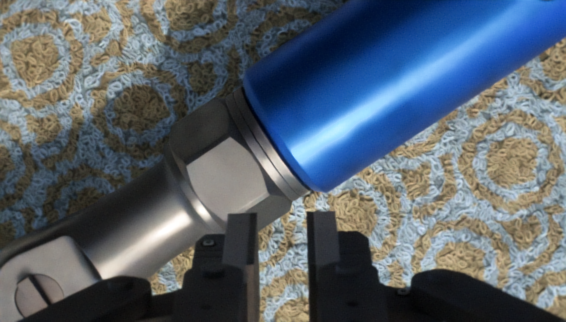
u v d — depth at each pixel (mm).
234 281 314
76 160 484
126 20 484
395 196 477
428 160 477
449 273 311
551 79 475
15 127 486
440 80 434
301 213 479
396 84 433
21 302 458
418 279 312
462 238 476
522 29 431
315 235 342
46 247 455
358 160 444
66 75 485
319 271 318
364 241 349
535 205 474
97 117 484
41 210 485
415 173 477
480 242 475
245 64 481
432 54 431
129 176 483
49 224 470
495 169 475
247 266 325
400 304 313
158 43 483
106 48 484
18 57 486
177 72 483
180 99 483
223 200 443
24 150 486
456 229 476
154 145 483
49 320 297
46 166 485
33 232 463
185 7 483
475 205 476
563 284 473
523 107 475
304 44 443
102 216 453
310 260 327
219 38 482
